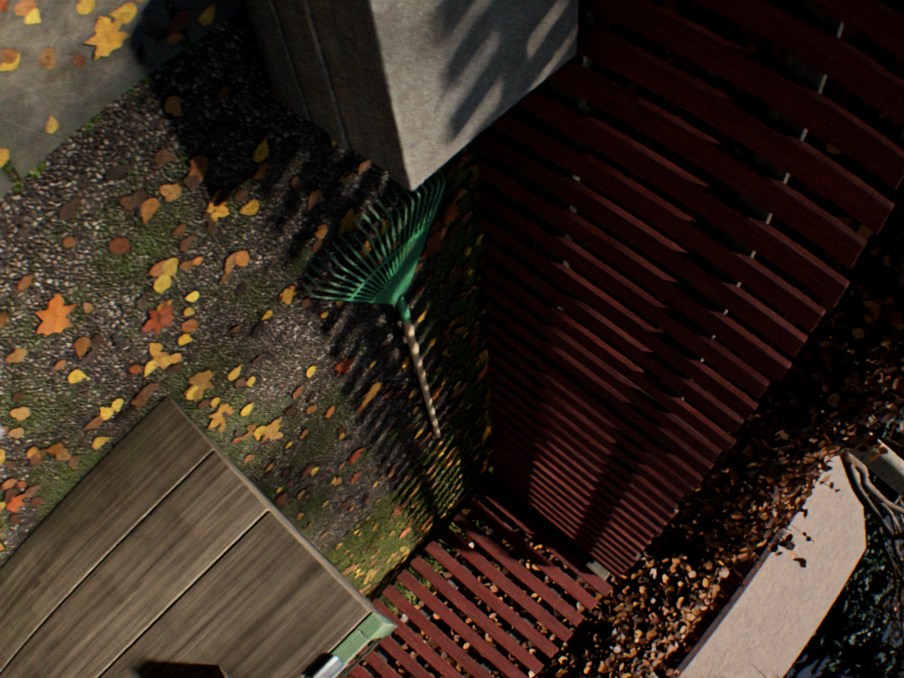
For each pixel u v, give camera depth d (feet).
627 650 13.696
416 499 11.232
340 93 3.493
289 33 3.379
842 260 3.785
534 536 12.820
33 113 2.820
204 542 4.427
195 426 5.052
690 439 6.744
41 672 3.910
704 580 13.988
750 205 4.178
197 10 3.244
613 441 8.269
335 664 4.012
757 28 3.128
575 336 7.030
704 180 7.245
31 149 2.939
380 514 10.314
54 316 3.691
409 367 8.012
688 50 3.585
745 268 4.518
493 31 3.394
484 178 6.166
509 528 12.925
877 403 7.326
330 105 3.644
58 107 2.931
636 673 13.243
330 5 2.917
